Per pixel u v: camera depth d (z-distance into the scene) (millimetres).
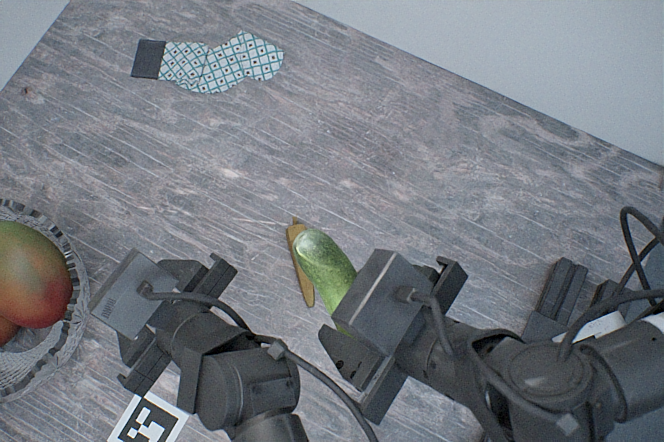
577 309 929
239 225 973
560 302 899
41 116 1033
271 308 932
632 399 424
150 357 612
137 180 997
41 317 795
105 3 1103
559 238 964
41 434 877
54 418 883
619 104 924
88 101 1042
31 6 1027
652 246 694
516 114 1031
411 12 973
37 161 1008
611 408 429
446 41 992
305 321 925
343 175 998
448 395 490
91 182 996
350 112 1034
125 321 561
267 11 1096
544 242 962
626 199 984
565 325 882
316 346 914
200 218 976
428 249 959
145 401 890
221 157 1009
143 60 1064
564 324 882
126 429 878
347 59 1065
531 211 978
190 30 1085
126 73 1058
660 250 1695
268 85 1050
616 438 1544
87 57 1069
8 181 997
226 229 971
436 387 497
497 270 949
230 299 936
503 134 1020
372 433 509
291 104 1039
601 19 802
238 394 491
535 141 1016
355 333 478
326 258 558
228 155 1010
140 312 566
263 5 1100
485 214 977
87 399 891
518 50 929
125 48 1074
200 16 1094
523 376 432
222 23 1089
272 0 1104
